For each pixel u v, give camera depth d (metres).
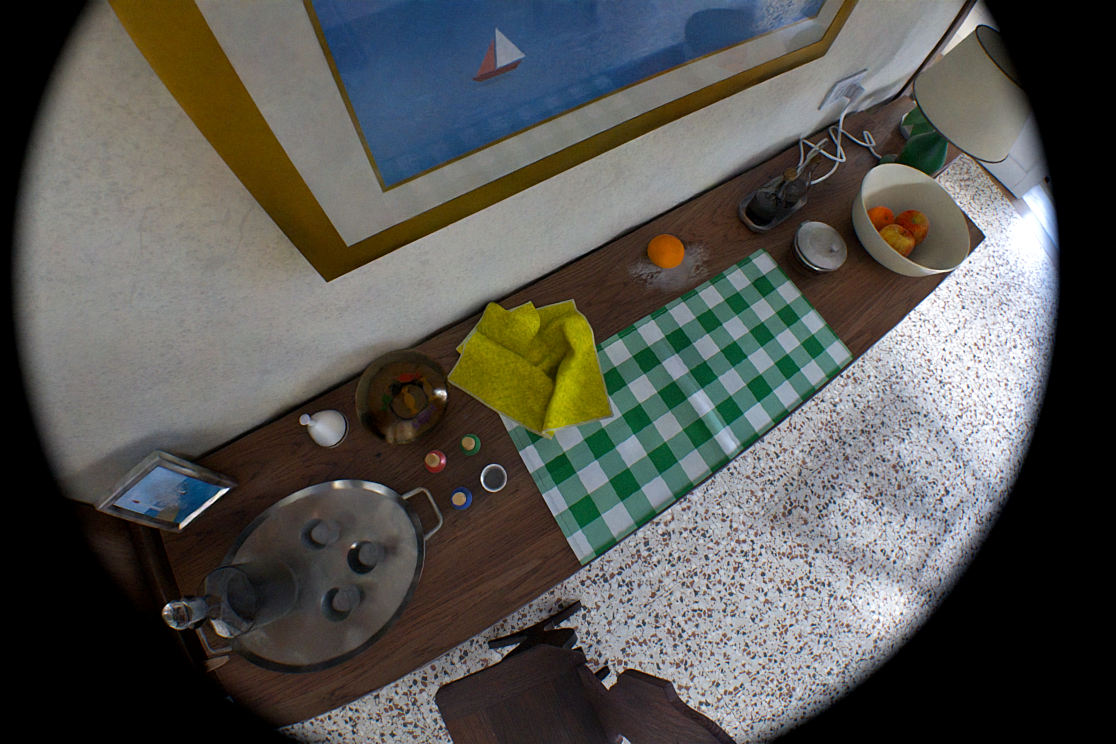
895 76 1.083
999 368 1.687
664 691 0.609
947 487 1.478
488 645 1.260
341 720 1.143
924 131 1.006
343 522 0.676
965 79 0.710
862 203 0.846
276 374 0.641
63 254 0.302
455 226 0.582
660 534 1.424
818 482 1.498
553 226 0.735
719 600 1.335
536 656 0.914
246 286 0.459
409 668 0.593
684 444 0.747
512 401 0.764
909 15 0.803
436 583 0.647
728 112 0.735
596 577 1.364
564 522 0.691
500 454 0.734
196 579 0.624
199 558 0.639
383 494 0.697
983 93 0.687
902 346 1.728
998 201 2.099
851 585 1.344
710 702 1.197
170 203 0.331
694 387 0.789
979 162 2.215
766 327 0.843
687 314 0.851
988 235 1.995
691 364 0.808
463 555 0.666
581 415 0.762
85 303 0.350
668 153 0.742
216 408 0.624
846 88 0.925
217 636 0.588
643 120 0.566
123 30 0.220
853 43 0.773
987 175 2.177
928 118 0.796
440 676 1.224
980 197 2.101
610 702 0.787
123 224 0.319
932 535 1.403
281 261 0.459
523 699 0.873
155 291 0.391
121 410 0.497
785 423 1.589
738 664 1.247
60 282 0.317
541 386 0.763
